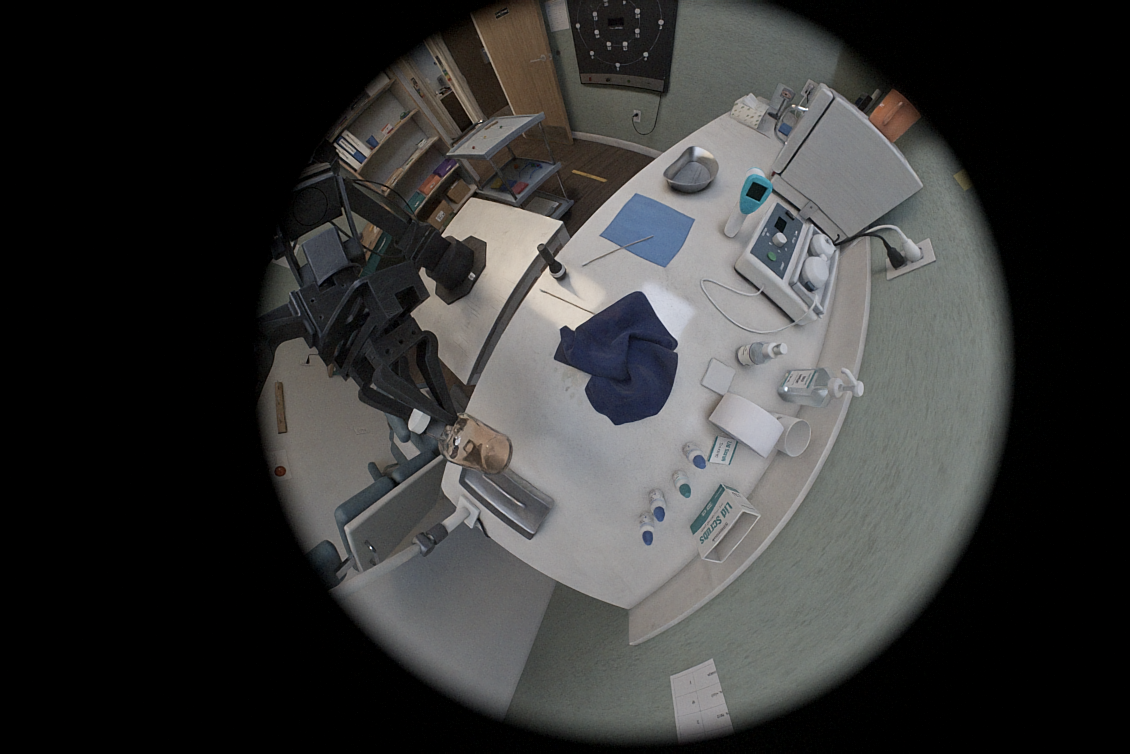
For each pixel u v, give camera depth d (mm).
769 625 89
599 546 293
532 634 385
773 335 323
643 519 278
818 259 232
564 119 1052
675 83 589
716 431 311
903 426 108
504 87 654
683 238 335
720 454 305
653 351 297
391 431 683
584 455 308
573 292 327
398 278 54
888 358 165
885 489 96
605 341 300
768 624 91
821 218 308
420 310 393
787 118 413
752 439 207
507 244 403
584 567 288
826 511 157
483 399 314
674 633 166
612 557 291
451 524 223
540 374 317
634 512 300
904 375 128
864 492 121
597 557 291
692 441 310
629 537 295
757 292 310
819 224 326
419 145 525
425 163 725
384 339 62
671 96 705
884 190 125
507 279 396
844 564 83
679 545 293
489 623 327
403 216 885
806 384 244
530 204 1171
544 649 272
